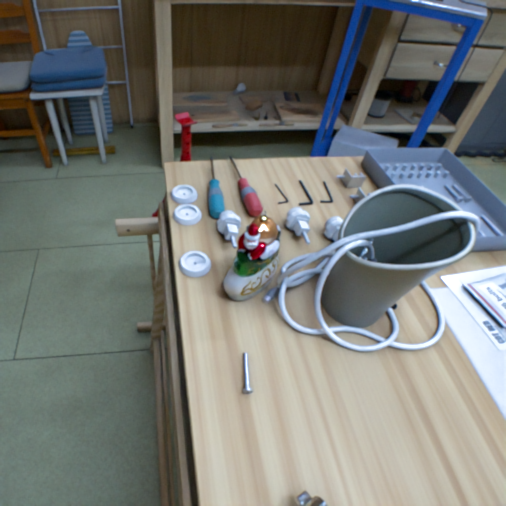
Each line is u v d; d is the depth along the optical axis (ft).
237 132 7.737
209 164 2.525
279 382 1.485
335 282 1.554
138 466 3.491
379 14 5.523
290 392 1.457
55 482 3.388
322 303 1.738
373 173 2.395
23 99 5.755
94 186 6.429
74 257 5.294
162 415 3.446
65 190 6.354
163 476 3.091
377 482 1.239
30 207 6.049
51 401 3.902
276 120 6.615
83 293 4.864
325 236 2.055
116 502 3.287
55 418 3.784
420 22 5.005
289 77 7.472
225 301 1.752
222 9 6.364
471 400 1.428
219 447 1.320
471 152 7.243
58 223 5.782
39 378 4.073
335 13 6.528
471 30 3.618
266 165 2.525
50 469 3.462
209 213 2.177
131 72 7.130
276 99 7.227
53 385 4.021
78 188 6.391
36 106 7.478
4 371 4.123
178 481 1.520
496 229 2.069
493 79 5.789
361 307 1.513
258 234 1.501
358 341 1.610
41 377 4.081
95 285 4.954
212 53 6.974
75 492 3.336
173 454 3.565
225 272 1.872
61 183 6.492
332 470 1.267
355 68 7.401
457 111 6.988
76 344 4.360
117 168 6.802
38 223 5.783
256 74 7.374
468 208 2.236
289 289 1.802
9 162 6.964
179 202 2.233
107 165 6.870
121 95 7.485
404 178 2.437
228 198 2.274
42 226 5.736
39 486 3.363
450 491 1.213
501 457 1.281
